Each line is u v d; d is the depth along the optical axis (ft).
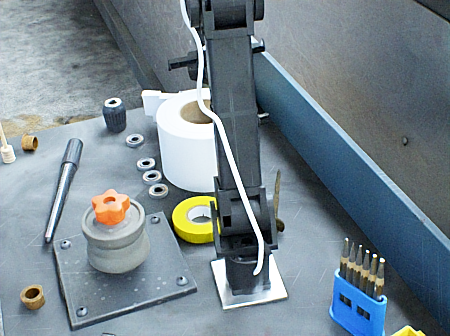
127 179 3.584
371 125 3.861
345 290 2.617
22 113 9.981
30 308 2.845
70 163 3.592
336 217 3.250
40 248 3.168
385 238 2.947
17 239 3.229
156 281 2.902
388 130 3.687
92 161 3.738
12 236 3.249
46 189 3.546
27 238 3.231
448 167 3.220
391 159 3.735
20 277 3.016
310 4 4.242
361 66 3.802
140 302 2.806
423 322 2.698
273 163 3.641
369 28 3.612
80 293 2.865
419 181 3.507
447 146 3.185
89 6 13.279
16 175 3.663
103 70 10.996
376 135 3.833
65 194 3.407
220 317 2.770
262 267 2.761
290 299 2.832
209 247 3.119
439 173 3.308
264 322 2.737
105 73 10.906
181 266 2.970
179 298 2.867
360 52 3.773
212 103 2.554
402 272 2.872
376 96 3.722
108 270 2.843
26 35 12.281
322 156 3.395
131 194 3.476
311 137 3.471
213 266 2.974
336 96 4.210
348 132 4.172
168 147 3.384
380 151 3.835
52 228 3.188
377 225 2.991
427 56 3.160
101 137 3.936
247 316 2.767
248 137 2.574
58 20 12.779
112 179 3.591
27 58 11.496
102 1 12.344
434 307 2.683
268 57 3.821
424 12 3.097
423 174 3.452
